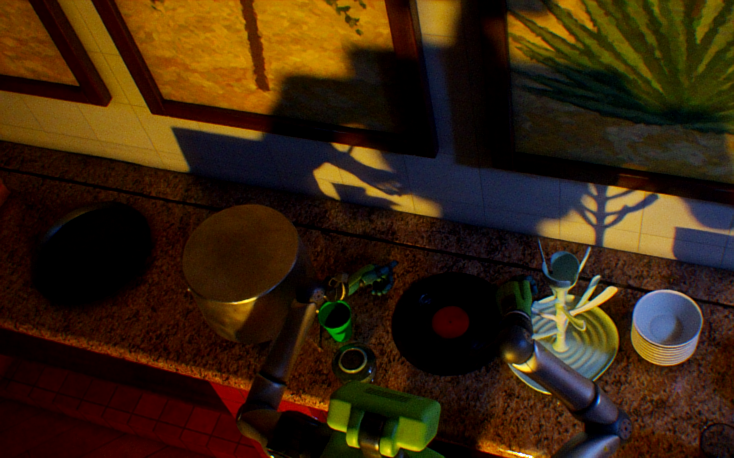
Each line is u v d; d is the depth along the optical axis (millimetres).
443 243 2492
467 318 2346
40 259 2692
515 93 2001
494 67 1931
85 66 2443
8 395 3473
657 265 2344
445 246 2486
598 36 1793
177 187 2770
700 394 2131
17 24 2406
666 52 1771
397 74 2077
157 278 2586
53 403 3349
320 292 2188
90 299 2577
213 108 2417
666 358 2104
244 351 2402
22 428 3433
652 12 1704
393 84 2109
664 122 1926
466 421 2188
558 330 2176
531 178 2265
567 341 2252
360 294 2443
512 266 2423
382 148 2296
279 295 2275
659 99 1877
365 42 2024
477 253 2456
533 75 1938
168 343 2455
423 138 2208
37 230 2764
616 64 1837
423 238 2513
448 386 2248
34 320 2573
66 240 2717
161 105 2465
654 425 2107
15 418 3463
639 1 1693
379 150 2376
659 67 1807
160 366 2442
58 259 2680
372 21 1963
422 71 2029
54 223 2739
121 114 2644
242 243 2338
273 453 1830
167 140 2679
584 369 2206
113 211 2751
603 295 2081
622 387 2172
